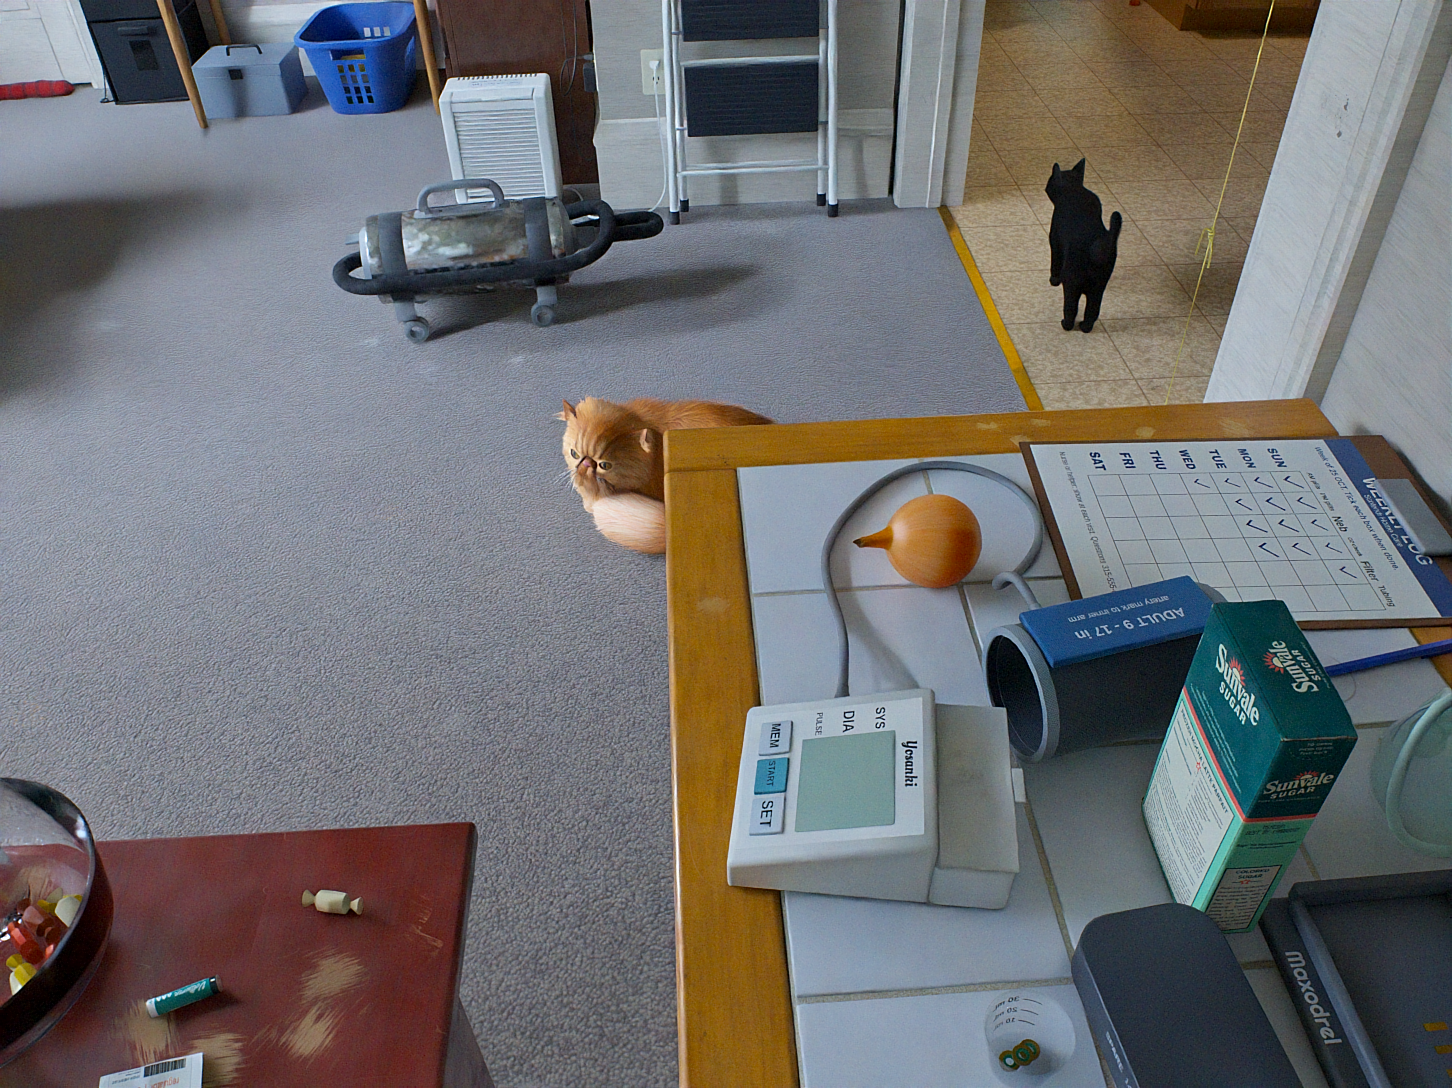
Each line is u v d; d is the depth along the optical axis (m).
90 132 3.626
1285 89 3.676
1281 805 0.535
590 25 3.039
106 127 3.655
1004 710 0.688
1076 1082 0.560
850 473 0.940
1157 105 3.576
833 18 2.712
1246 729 0.537
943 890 0.623
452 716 1.722
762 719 0.705
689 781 0.706
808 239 2.901
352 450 2.249
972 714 0.686
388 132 3.536
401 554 2.008
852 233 2.922
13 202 3.222
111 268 2.882
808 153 2.991
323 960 0.699
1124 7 4.381
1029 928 0.625
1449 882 0.610
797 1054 0.577
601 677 1.776
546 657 1.811
